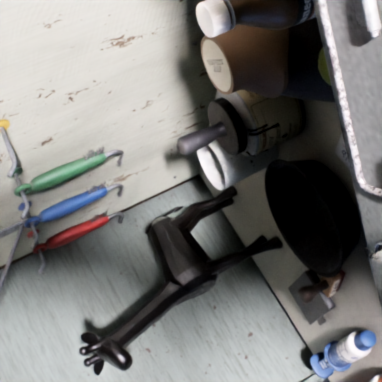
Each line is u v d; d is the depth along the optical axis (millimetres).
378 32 305
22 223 1150
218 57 740
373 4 298
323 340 1172
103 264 1323
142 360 1250
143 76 968
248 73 736
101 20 815
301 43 735
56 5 754
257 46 726
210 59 761
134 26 859
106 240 1346
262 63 730
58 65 845
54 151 1014
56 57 830
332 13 334
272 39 726
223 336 1284
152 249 1346
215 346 1274
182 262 1133
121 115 1027
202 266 1127
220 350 1272
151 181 1290
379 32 305
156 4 845
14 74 816
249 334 1290
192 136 877
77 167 1007
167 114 1100
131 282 1313
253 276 1342
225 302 1313
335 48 342
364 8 300
